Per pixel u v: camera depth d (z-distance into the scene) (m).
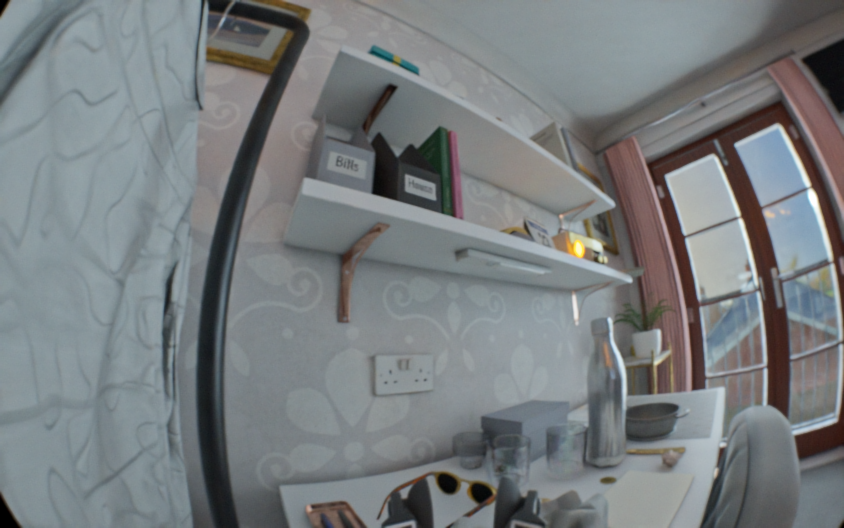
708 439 0.325
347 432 0.489
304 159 0.598
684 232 1.337
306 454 0.430
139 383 0.193
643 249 1.421
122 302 0.186
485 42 1.176
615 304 1.345
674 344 1.148
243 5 0.252
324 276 0.559
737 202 1.030
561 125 1.607
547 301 0.965
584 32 1.039
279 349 0.469
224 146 0.493
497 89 1.238
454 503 0.356
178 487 0.233
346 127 0.679
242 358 0.425
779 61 0.511
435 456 0.572
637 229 1.462
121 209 0.140
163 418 0.232
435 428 0.595
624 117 1.570
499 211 0.941
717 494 0.182
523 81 1.388
